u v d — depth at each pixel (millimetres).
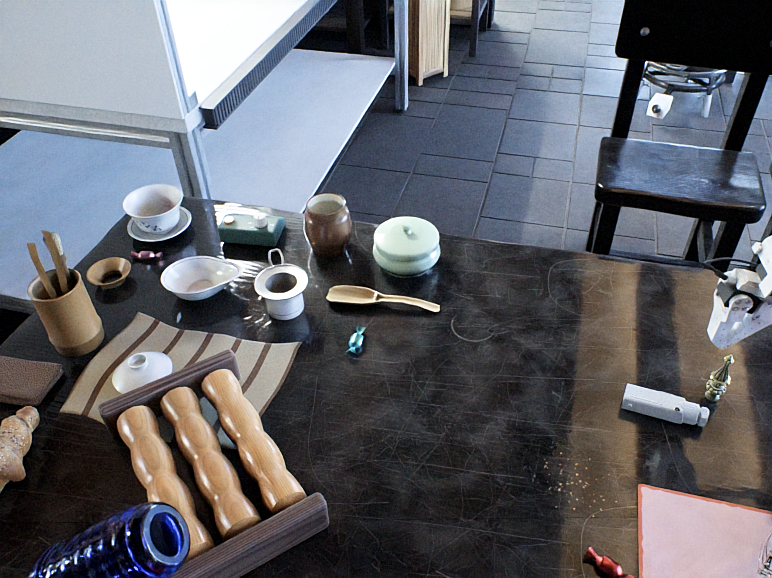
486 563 691
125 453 802
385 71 2767
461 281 1017
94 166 2269
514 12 3855
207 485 712
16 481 777
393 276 1030
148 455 735
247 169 2230
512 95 3092
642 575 677
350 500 749
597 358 896
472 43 3361
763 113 2903
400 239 1004
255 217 1069
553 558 694
